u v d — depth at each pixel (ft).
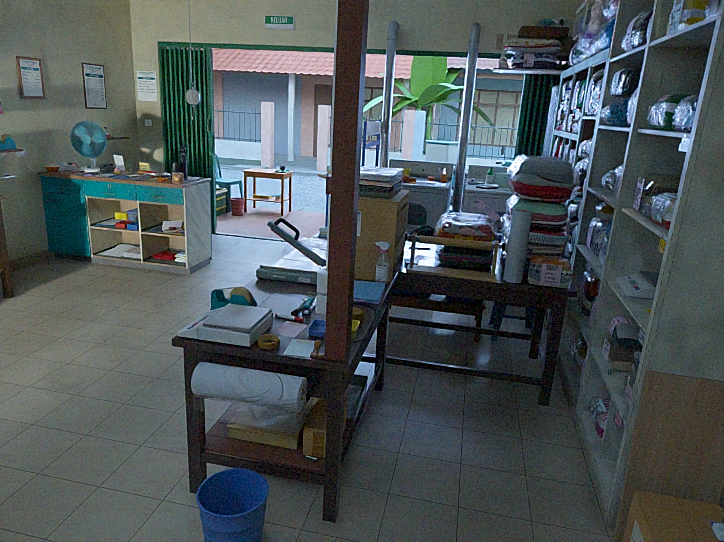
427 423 9.423
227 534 5.944
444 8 17.636
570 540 6.987
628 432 6.823
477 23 17.248
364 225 9.152
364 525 7.043
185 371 6.906
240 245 20.307
